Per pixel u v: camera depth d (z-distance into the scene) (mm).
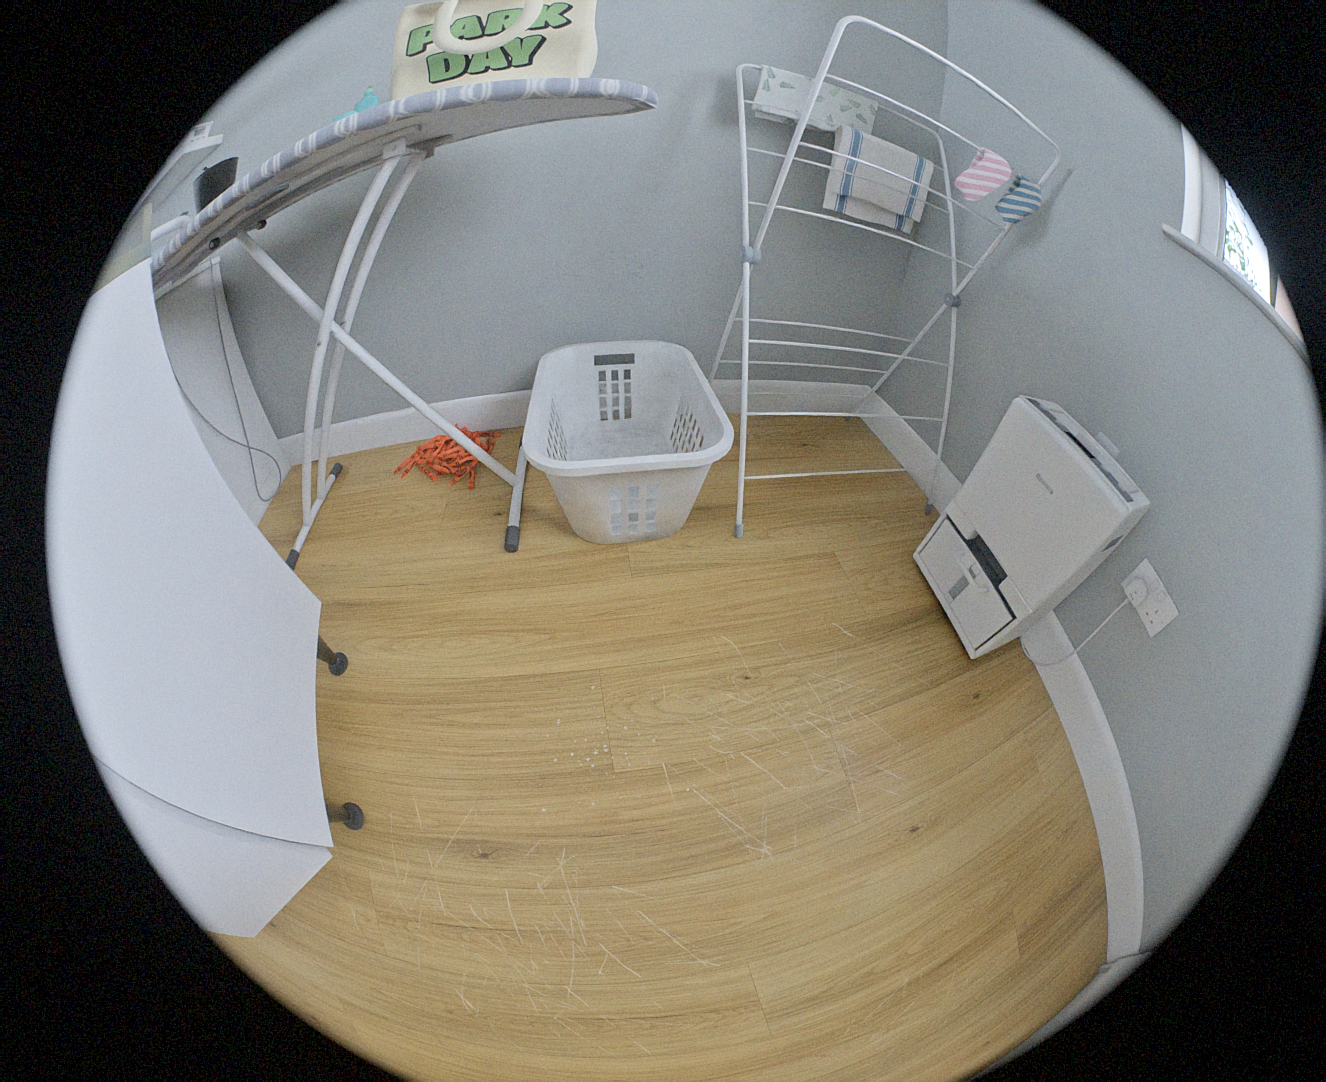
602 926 350
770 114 536
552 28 184
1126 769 348
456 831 419
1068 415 528
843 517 979
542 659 659
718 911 383
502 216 682
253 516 733
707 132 612
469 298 818
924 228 821
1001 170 348
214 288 356
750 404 1263
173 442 171
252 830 130
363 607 665
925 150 632
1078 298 458
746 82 499
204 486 241
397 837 379
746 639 726
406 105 184
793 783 540
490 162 562
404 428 1022
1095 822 361
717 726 606
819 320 1079
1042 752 531
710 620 749
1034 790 474
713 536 898
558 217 724
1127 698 411
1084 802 413
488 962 258
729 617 757
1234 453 174
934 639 742
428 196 572
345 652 587
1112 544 424
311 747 337
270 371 699
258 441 748
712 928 361
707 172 700
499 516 883
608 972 288
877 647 726
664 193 731
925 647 728
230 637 250
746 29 357
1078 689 545
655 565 829
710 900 397
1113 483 369
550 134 548
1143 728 343
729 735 596
